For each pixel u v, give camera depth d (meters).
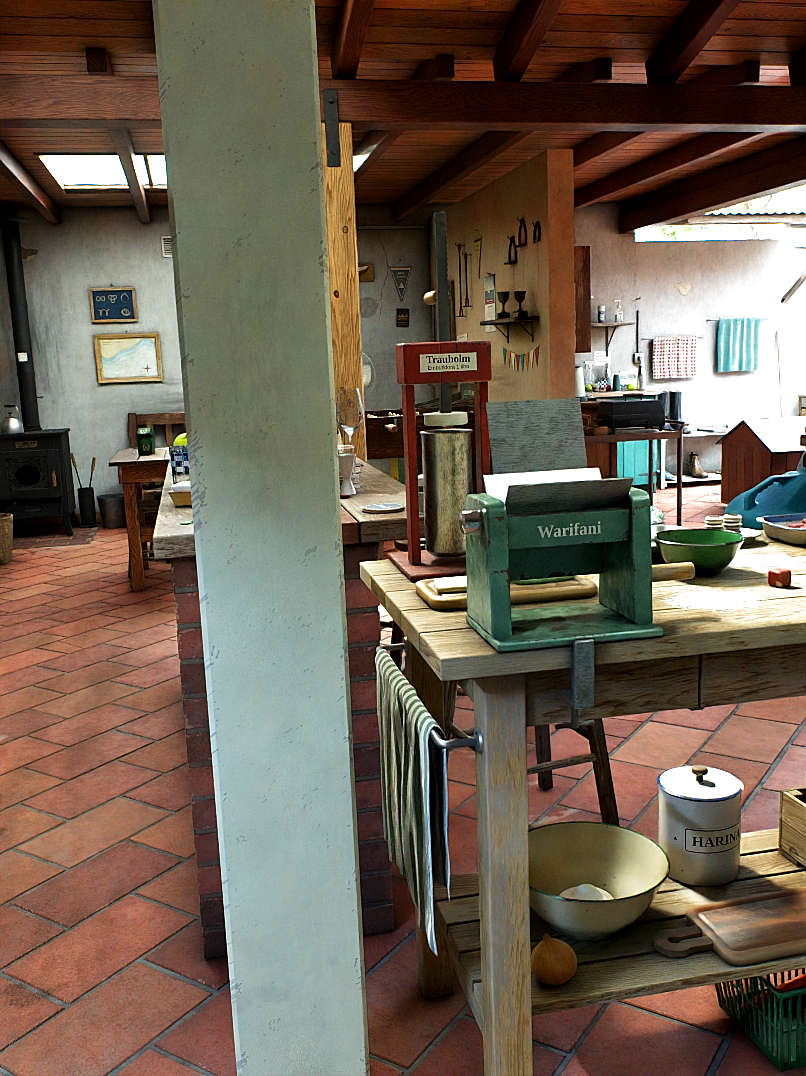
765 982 1.730
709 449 9.141
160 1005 2.004
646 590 1.370
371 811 2.165
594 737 2.545
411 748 1.537
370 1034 1.894
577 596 1.570
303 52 1.220
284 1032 1.440
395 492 2.407
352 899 1.427
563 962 1.574
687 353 8.860
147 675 4.119
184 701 2.036
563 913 1.656
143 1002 2.015
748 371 9.088
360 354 3.958
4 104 3.550
